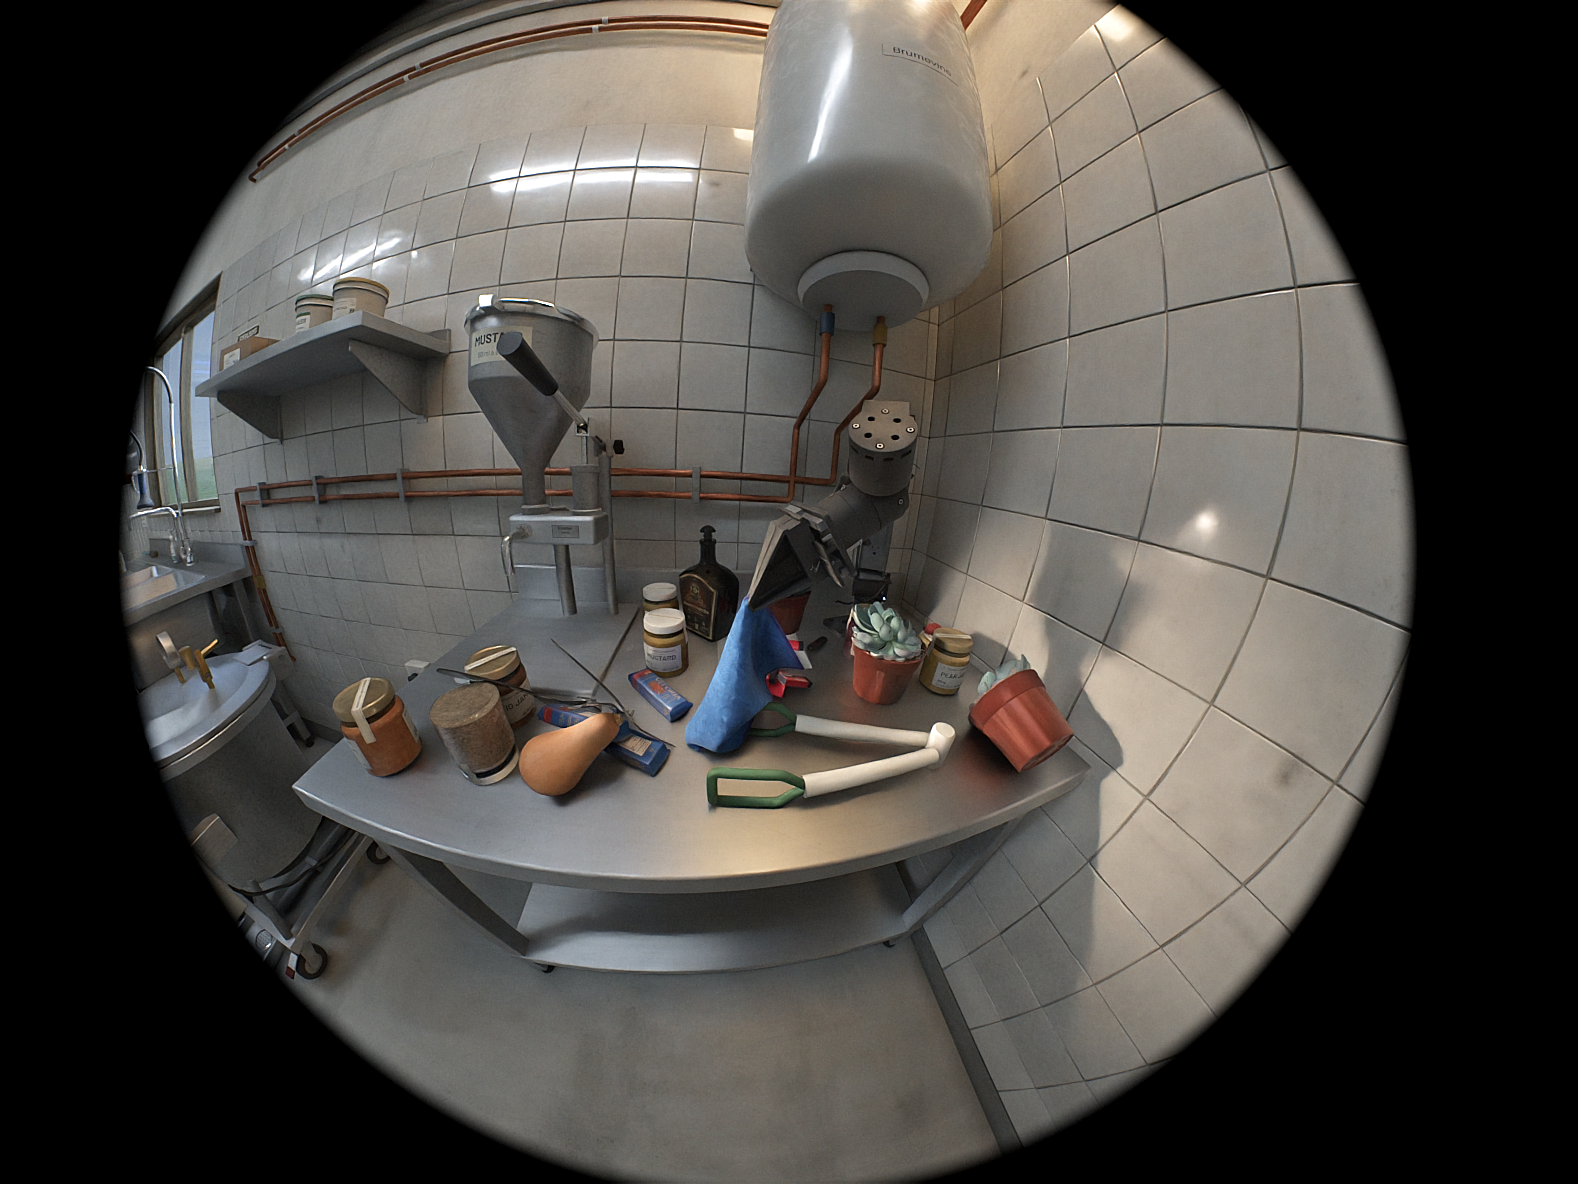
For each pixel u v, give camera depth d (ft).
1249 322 0.375
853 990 1.427
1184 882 0.420
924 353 2.217
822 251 1.113
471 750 0.737
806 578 1.049
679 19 0.904
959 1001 1.081
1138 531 0.918
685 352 1.993
